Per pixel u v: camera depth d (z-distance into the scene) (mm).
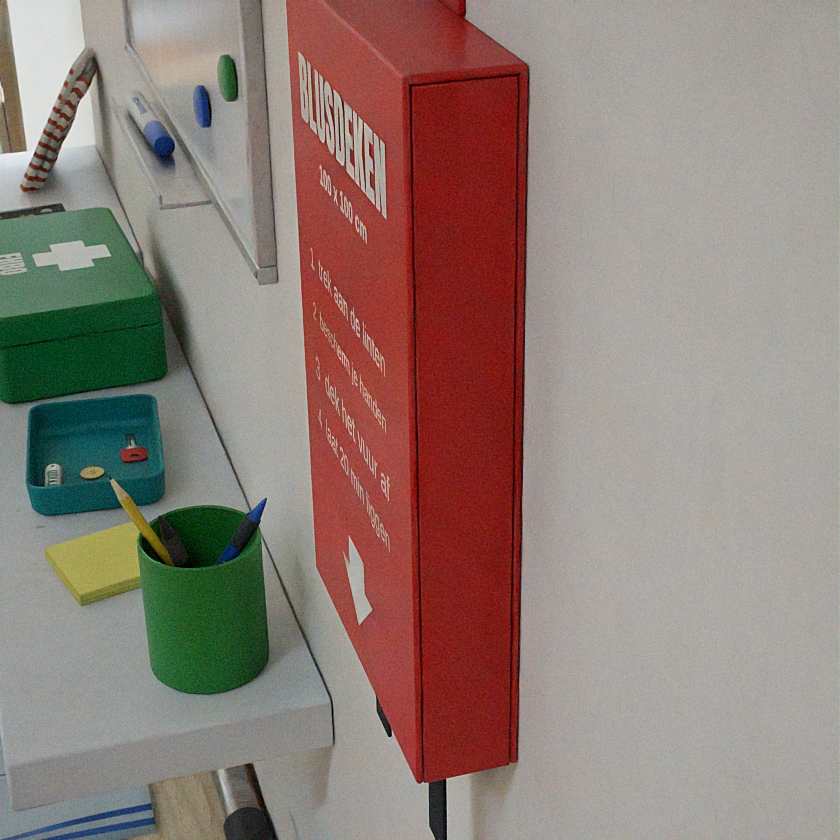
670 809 527
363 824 1048
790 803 441
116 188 1976
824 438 393
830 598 402
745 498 440
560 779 635
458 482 614
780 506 421
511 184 565
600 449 539
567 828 635
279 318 1063
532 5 537
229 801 1486
